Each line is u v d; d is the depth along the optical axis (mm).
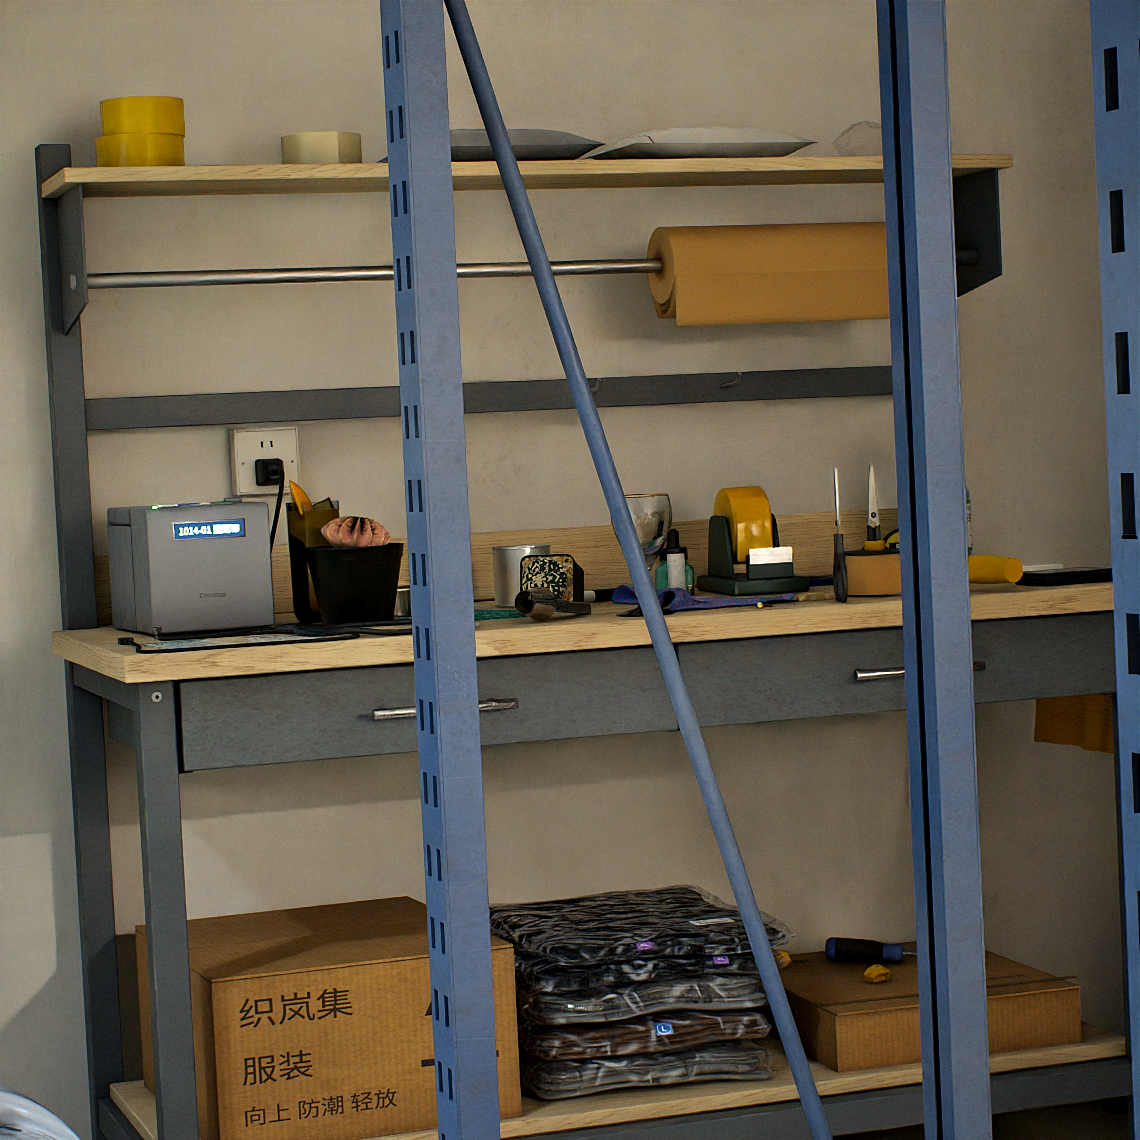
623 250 3791
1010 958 4016
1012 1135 3891
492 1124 1872
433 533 1846
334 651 3040
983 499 3980
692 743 1931
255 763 3058
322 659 3036
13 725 3544
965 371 3964
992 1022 3436
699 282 3575
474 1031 1865
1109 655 3398
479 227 3724
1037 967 4031
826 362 3894
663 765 3833
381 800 3704
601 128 3776
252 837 3649
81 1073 3586
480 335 3729
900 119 1966
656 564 3782
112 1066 3518
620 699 3194
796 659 3264
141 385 3584
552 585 3372
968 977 1984
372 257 3678
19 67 3521
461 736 1856
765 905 3889
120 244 3570
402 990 3177
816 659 3272
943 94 1957
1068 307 4015
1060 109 4001
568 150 3493
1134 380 971
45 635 3554
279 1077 3128
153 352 3588
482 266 3520
